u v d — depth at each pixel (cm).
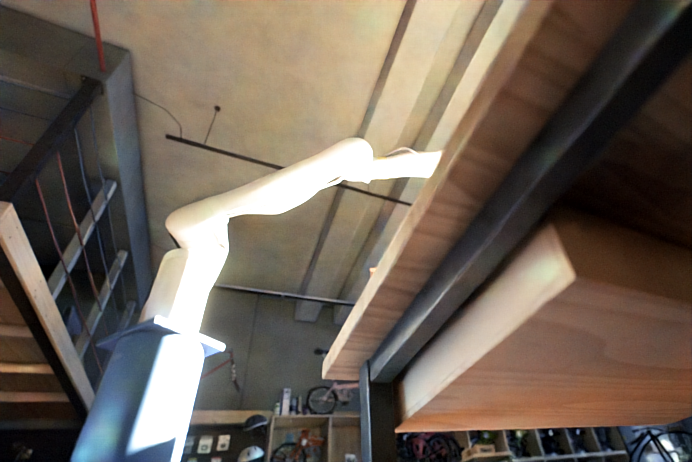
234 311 522.6
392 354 63.7
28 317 235.0
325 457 454.8
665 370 70.1
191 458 396.3
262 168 390.7
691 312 50.7
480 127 37.1
